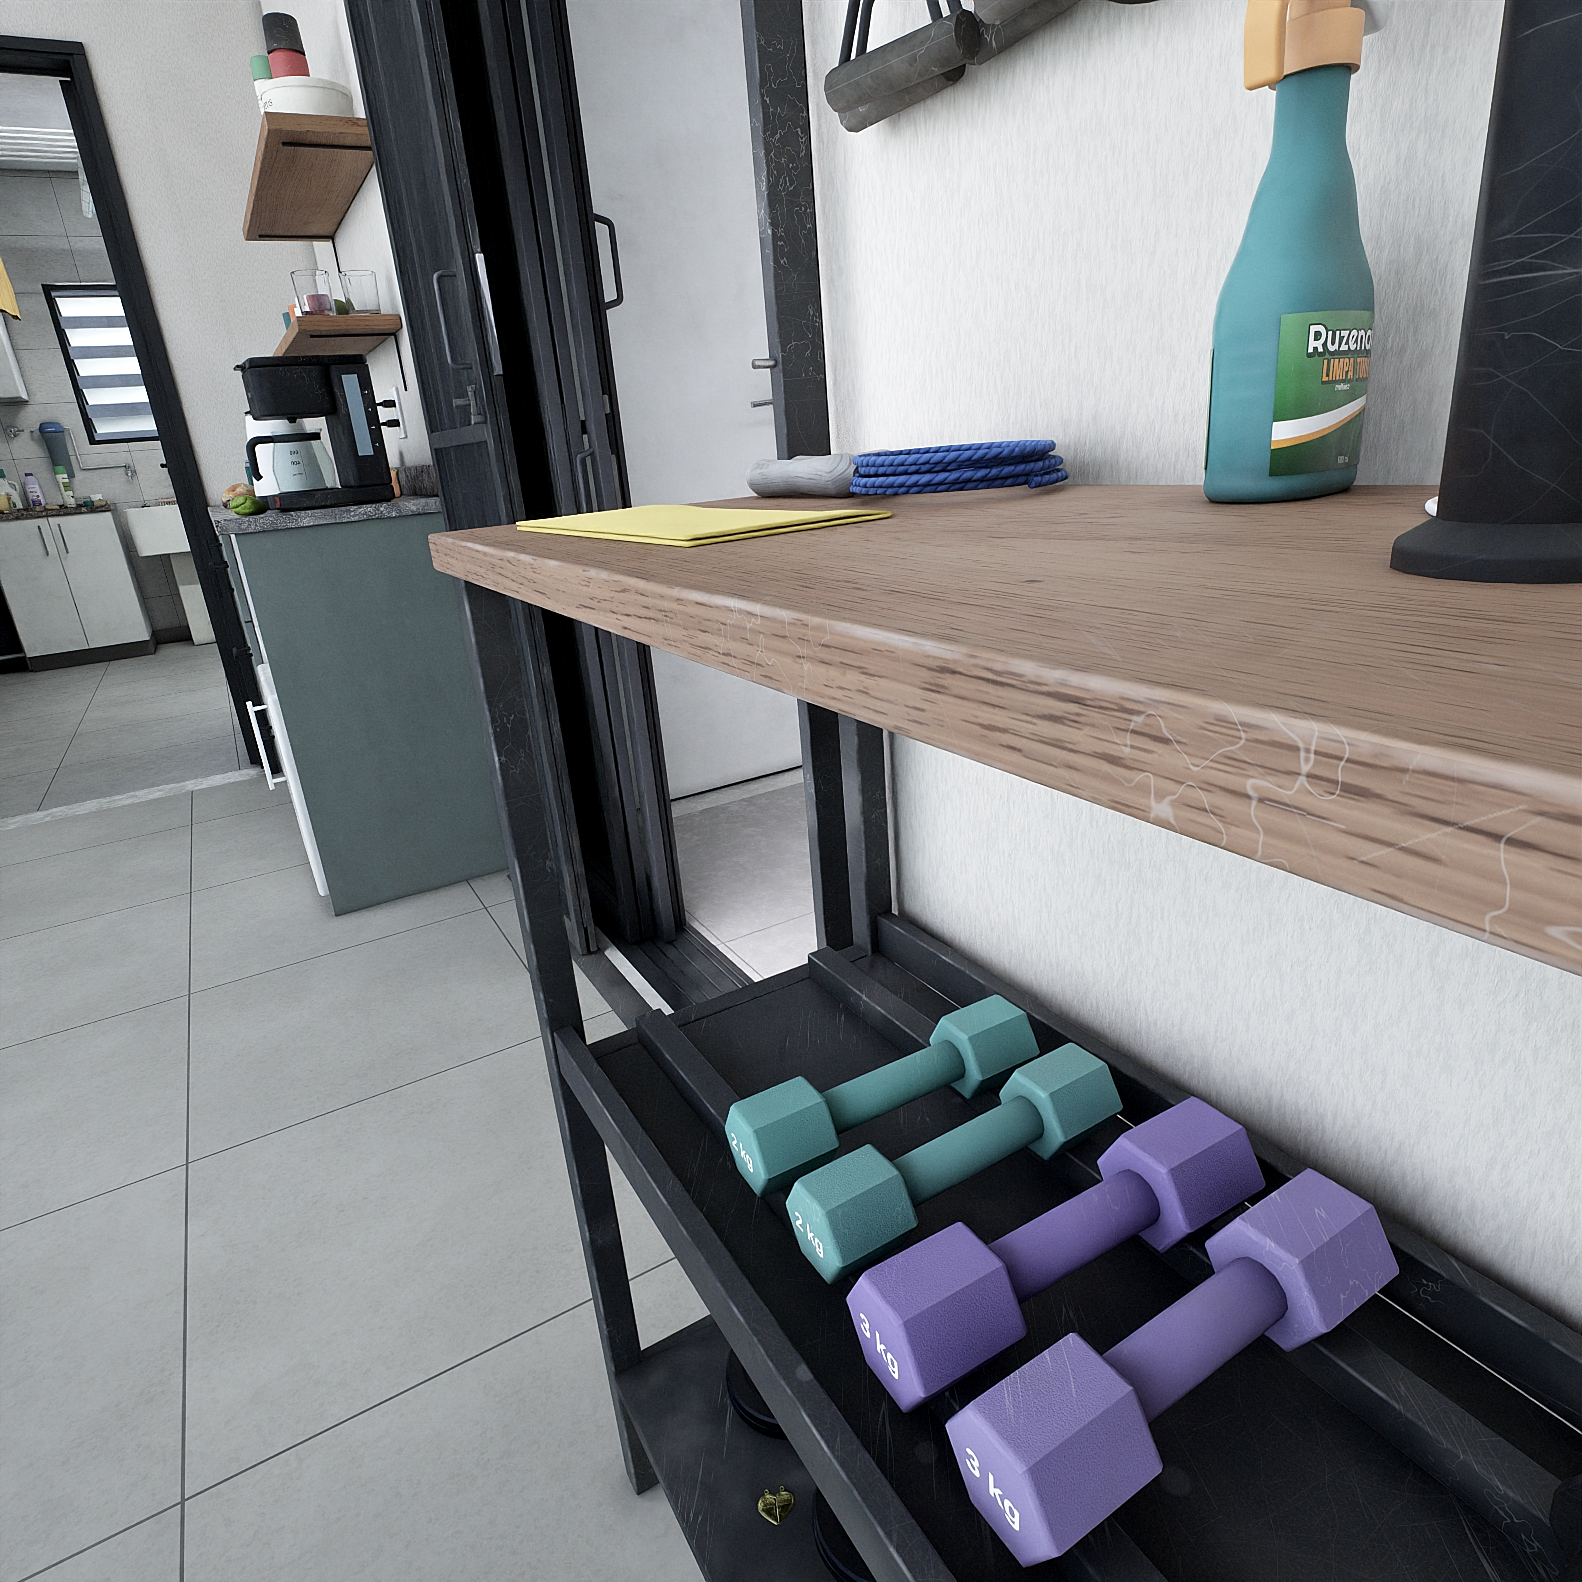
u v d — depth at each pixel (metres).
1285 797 0.147
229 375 3.080
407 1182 1.416
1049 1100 0.610
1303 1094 0.600
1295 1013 0.591
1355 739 0.136
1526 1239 0.502
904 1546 0.405
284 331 3.123
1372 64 0.437
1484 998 0.492
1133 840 0.672
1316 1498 0.447
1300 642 0.186
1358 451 0.438
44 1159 1.533
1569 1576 0.357
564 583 0.432
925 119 0.681
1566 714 0.136
